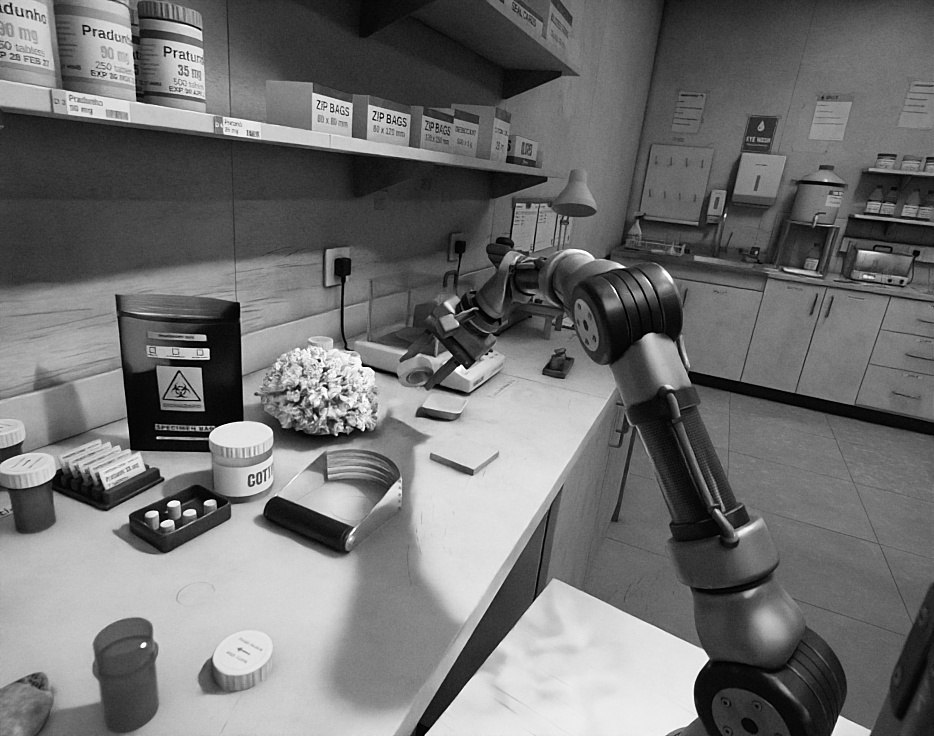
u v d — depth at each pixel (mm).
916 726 173
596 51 2828
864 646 1825
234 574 576
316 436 878
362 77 1228
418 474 800
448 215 1742
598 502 1608
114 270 818
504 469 838
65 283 760
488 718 627
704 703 425
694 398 445
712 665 419
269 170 1044
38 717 402
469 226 1900
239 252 1022
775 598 412
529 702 651
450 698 1251
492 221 2074
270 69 996
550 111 2394
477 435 938
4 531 603
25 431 743
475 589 590
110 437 812
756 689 396
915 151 3808
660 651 743
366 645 508
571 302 500
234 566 587
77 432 807
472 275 1983
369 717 443
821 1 3814
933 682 159
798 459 3129
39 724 400
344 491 740
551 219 2723
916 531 2530
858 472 3048
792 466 3037
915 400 3620
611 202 3991
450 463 828
